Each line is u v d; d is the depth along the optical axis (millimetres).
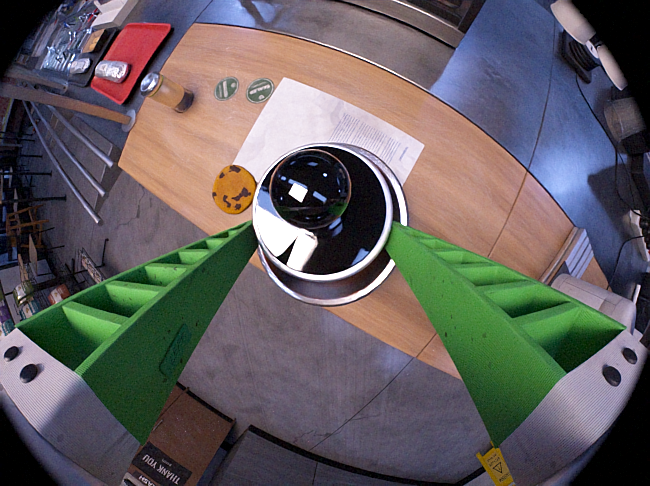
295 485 1113
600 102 214
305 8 345
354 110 372
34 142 1913
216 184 422
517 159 327
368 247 96
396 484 1320
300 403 1469
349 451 1493
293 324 1372
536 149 311
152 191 466
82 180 1600
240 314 1426
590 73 187
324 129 386
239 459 1161
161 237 1459
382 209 96
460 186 359
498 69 297
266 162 411
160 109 435
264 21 364
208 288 65
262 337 1425
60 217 1787
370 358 1325
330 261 98
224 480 938
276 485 1062
